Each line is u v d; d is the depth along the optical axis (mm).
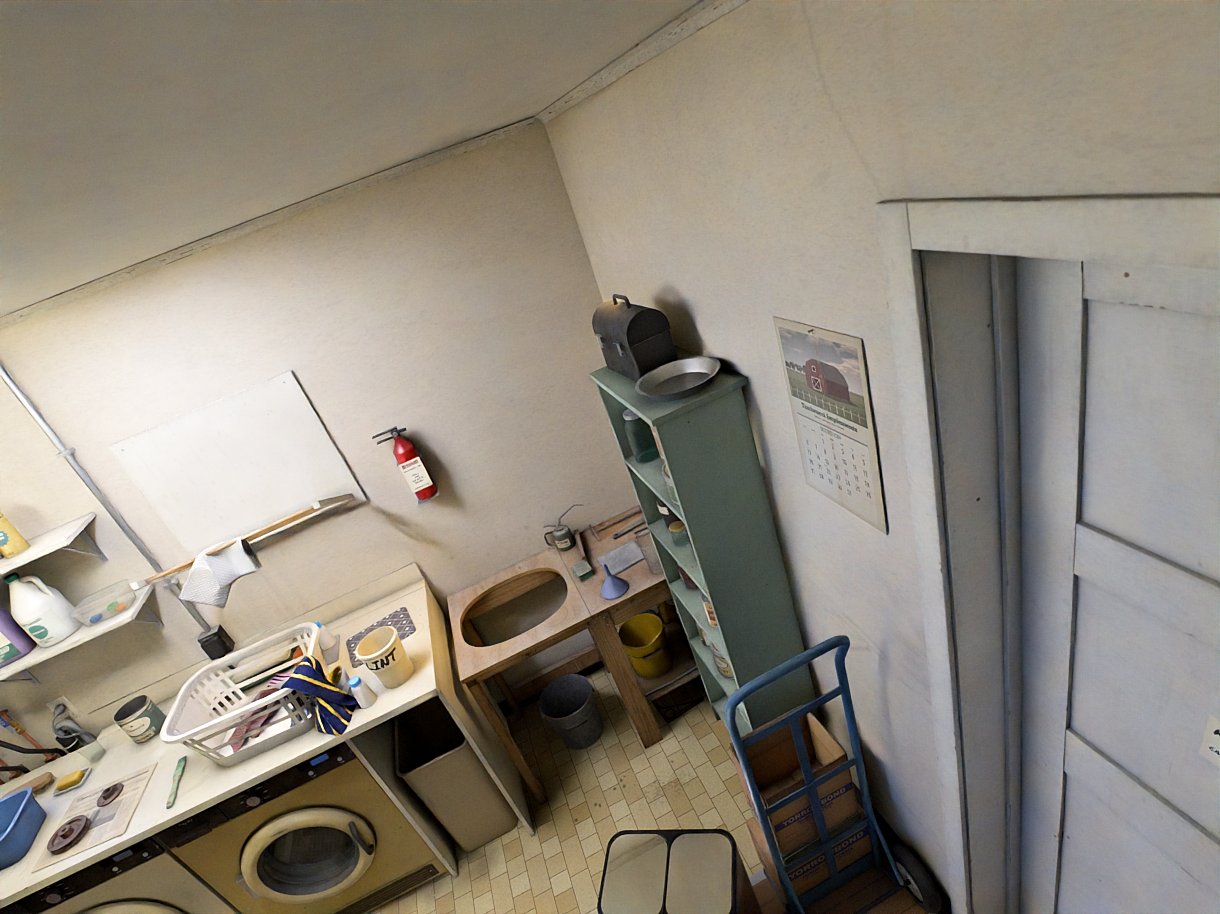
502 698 3091
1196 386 754
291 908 2300
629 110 1538
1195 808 1023
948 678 1256
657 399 1598
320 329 2246
